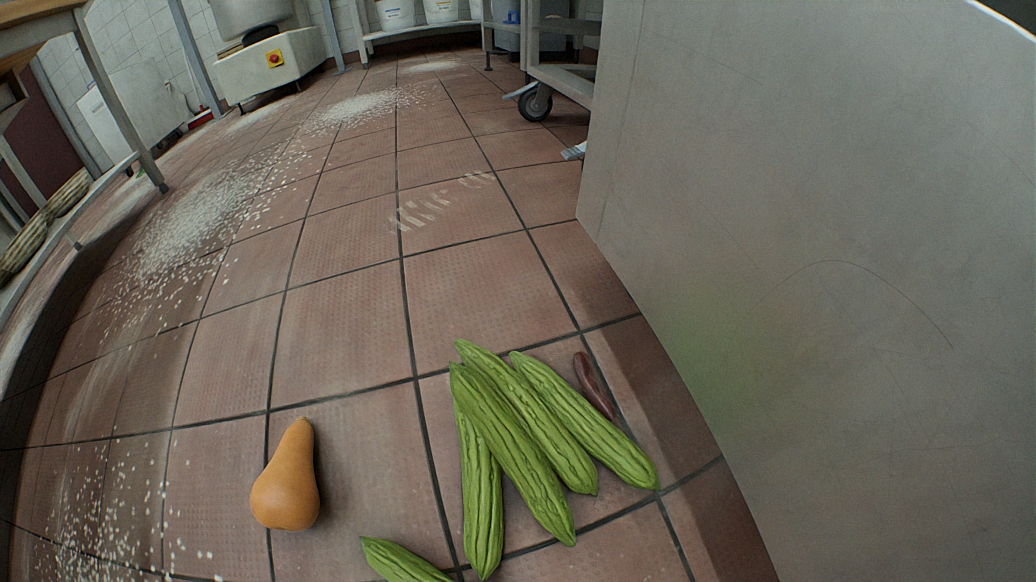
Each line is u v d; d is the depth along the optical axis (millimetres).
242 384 308
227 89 1156
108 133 829
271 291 406
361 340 354
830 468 86
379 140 732
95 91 600
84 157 1063
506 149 656
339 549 210
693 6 98
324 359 336
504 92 977
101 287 438
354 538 218
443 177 582
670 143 156
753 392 137
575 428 262
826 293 88
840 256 79
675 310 196
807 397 102
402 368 332
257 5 921
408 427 290
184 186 751
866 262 68
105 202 957
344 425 288
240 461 249
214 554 177
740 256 132
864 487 67
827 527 82
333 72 1758
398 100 979
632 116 180
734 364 149
